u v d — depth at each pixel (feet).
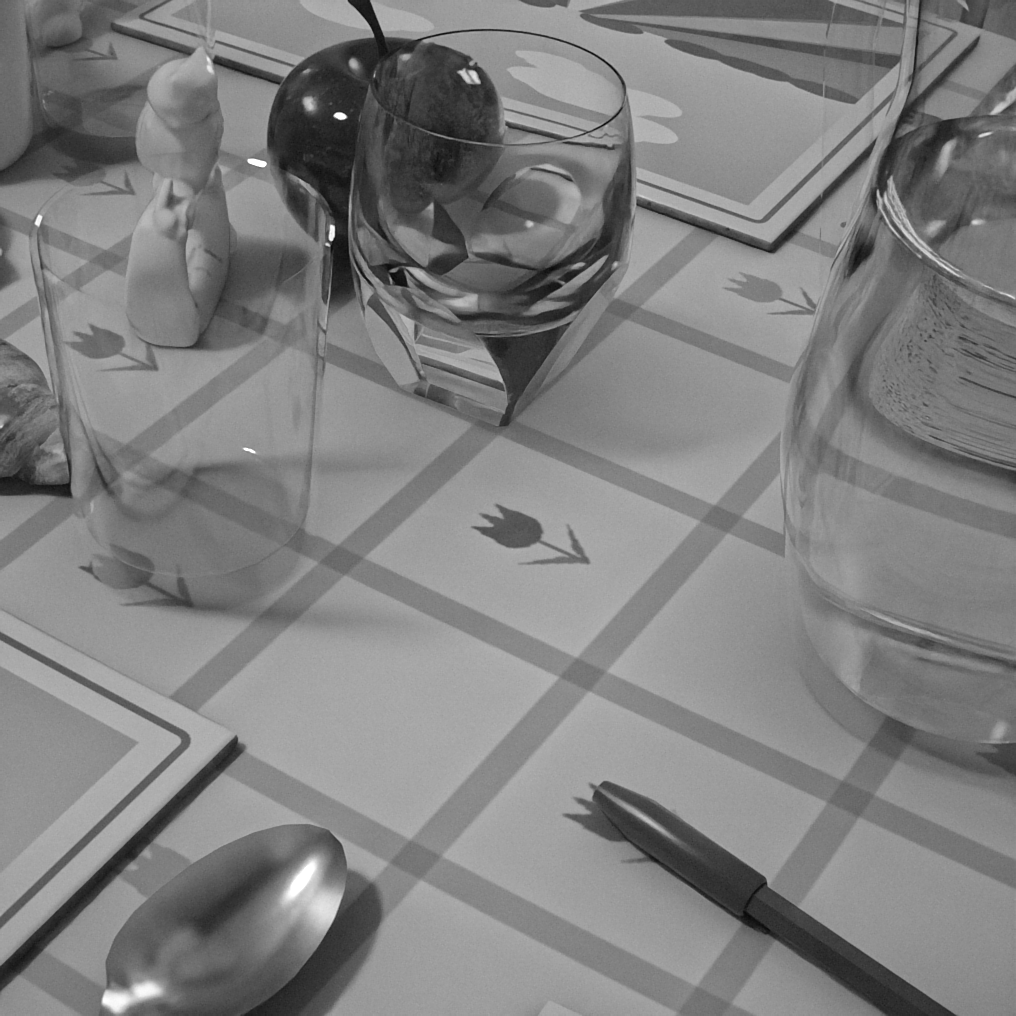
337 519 1.760
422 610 1.673
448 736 1.560
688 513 1.792
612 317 2.033
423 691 1.597
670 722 1.584
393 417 1.881
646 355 1.983
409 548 1.734
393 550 1.731
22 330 1.965
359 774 1.523
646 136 2.308
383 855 1.460
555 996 1.366
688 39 2.524
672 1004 1.364
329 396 1.902
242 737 1.546
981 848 1.490
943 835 1.500
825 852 1.482
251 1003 1.308
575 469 1.833
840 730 1.585
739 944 1.409
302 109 1.944
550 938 1.406
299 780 1.514
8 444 1.731
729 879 1.412
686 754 1.557
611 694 1.606
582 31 2.524
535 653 1.639
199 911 1.386
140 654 1.612
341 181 1.937
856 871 1.468
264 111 2.345
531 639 1.652
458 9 2.557
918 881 1.462
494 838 1.479
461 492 1.798
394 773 1.526
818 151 2.306
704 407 1.919
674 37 2.526
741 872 1.414
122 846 1.432
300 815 1.486
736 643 1.660
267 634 1.640
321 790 1.507
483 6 2.568
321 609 1.667
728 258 2.136
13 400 1.740
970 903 1.446
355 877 1.442
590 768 1.540
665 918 1.426
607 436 1.875
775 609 1.696
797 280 2.109
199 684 1.589
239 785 1.506
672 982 1.380
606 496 1.805
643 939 1.409
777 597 1.708
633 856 1.471
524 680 1.613
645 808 1.457
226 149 2.268
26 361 1.790
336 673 1.608
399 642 1.641
